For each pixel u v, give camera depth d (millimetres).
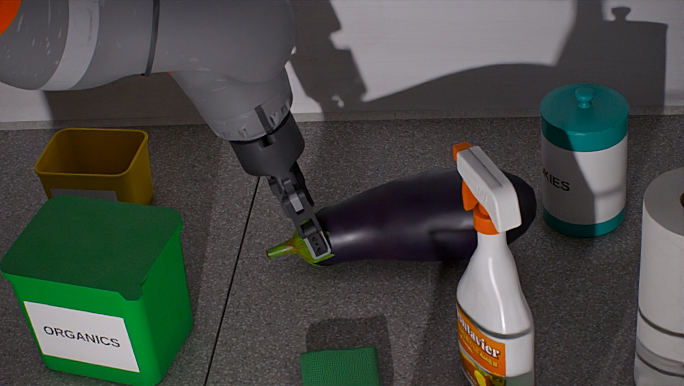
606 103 1493
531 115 1759
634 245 1525
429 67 1745
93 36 1216
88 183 1606
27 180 1760
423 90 1768
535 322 1440
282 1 1338
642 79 1718
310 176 1701
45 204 1453
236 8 1290
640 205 1584
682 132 1696
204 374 1428
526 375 1308
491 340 1283
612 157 1484
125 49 1243
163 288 1393
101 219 1420
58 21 1186
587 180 1495
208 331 1483
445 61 1737
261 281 1544
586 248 1531
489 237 1246
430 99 1775
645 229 1221
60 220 1426
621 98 1501
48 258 1374
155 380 1414
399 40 1726
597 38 1690
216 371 1430
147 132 1823
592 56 1707
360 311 1485
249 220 1640
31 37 1166
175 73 1365
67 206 1445
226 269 1568
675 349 1259
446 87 1761
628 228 1551
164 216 1412
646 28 1672
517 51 1715
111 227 1406
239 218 1645
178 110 1831
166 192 1705
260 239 1607
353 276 1535
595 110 1483
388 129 1768
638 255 1510
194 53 1274
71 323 1384
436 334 1442
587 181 1496
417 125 1769
